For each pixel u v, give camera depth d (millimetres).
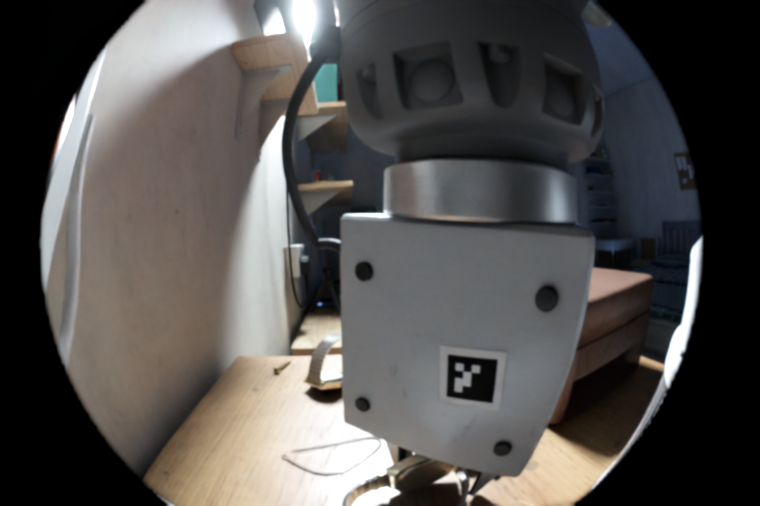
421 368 86
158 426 150
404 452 126
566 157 78
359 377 101
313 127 1152
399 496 116
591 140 64
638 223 2345
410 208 82
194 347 261
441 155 77
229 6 290
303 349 702
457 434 79
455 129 71
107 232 140
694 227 1143
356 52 73
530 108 56
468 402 77
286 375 293
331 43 82
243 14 360
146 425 133
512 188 67
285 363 318
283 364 313
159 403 166
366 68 72
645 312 158
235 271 424
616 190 2714
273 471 136
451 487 118
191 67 241
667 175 1654
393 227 88
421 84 64
